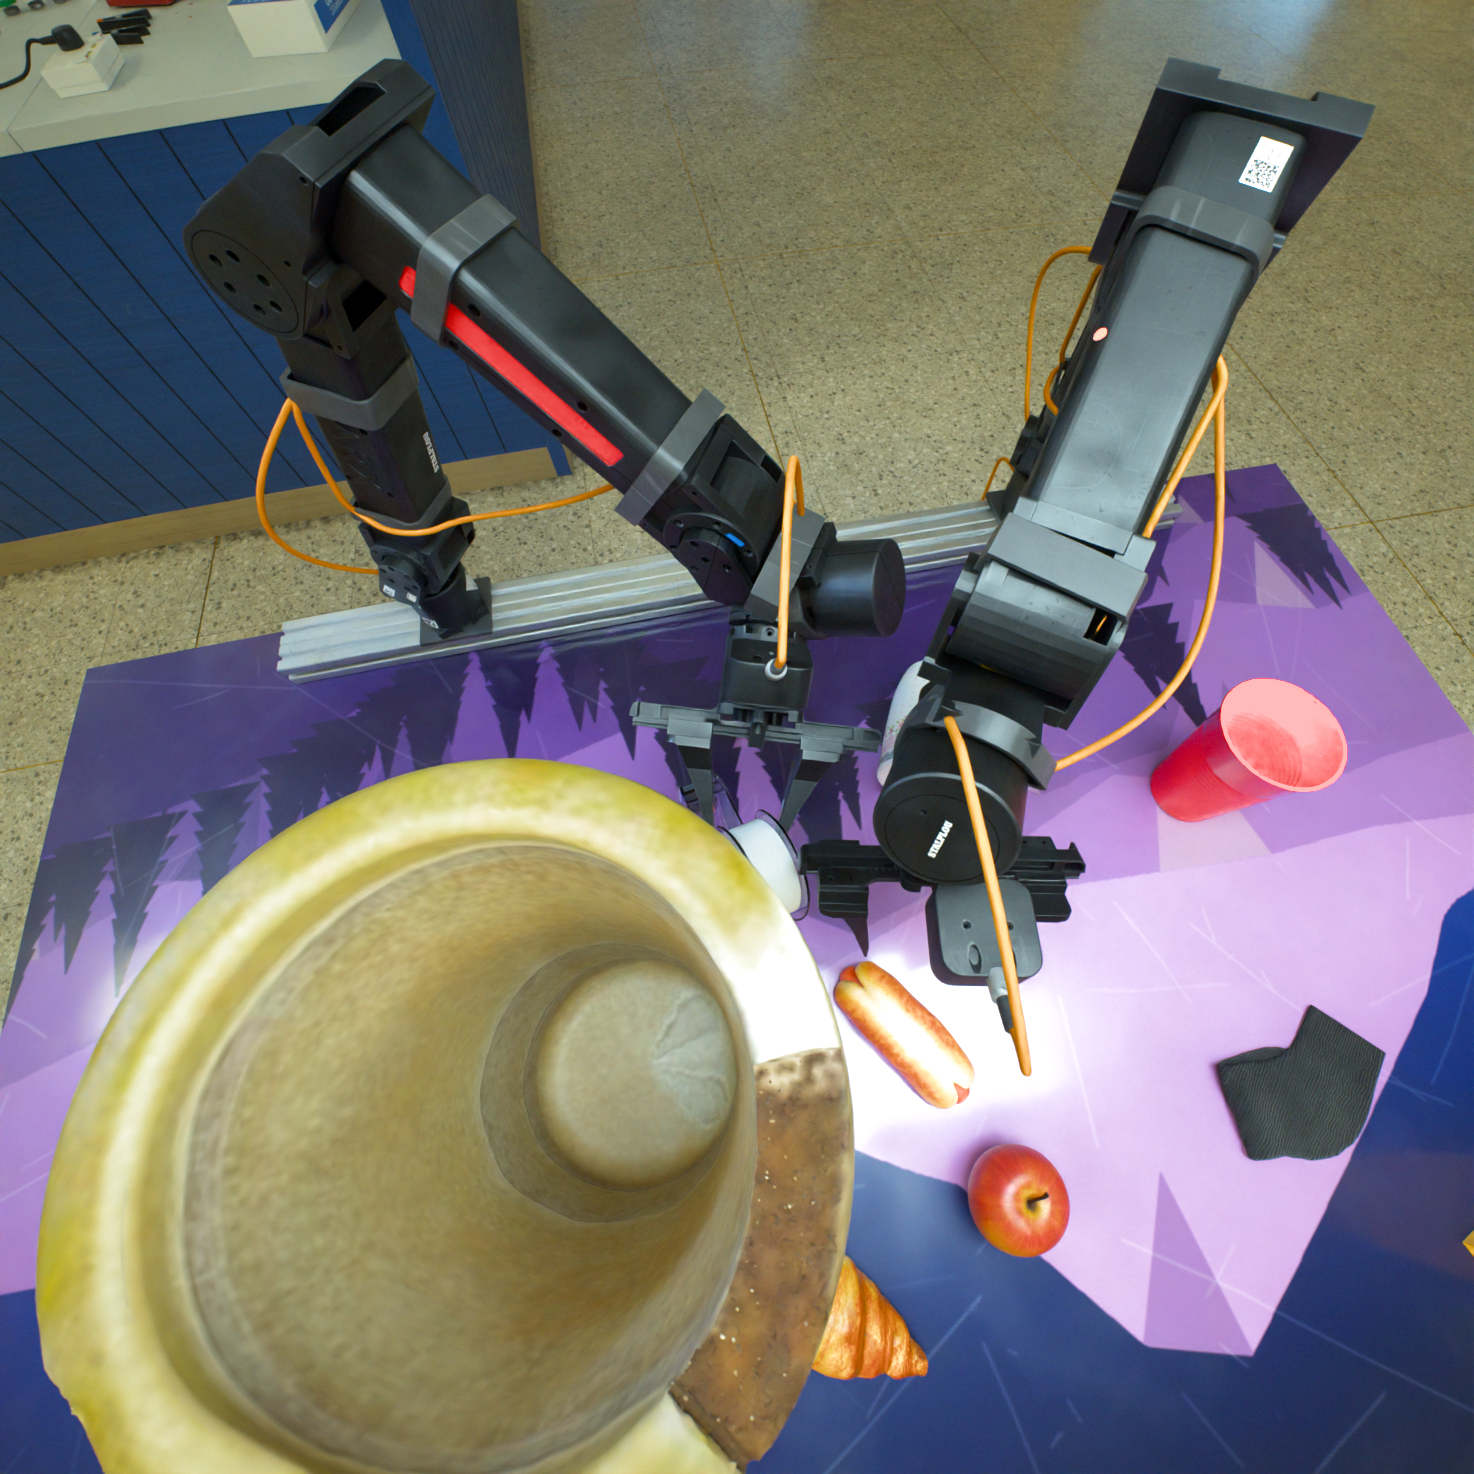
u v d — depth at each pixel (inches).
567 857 9.70
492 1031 15.30
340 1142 10.31
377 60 38.62
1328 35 120.56
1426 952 21.32
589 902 12.25
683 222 89.47
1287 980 21.00
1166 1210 18.38
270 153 9.17
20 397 49.65
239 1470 6.03
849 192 92.80
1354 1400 16.46
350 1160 10.41
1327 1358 16.86
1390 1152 18.89
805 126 101.39
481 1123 14.59
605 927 14.23
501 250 11.47
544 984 16.80
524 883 11.08
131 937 21.63
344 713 25.22
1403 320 81.12
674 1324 7.89
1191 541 28.77
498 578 63.27
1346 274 85.26
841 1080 7.57
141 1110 7.36
